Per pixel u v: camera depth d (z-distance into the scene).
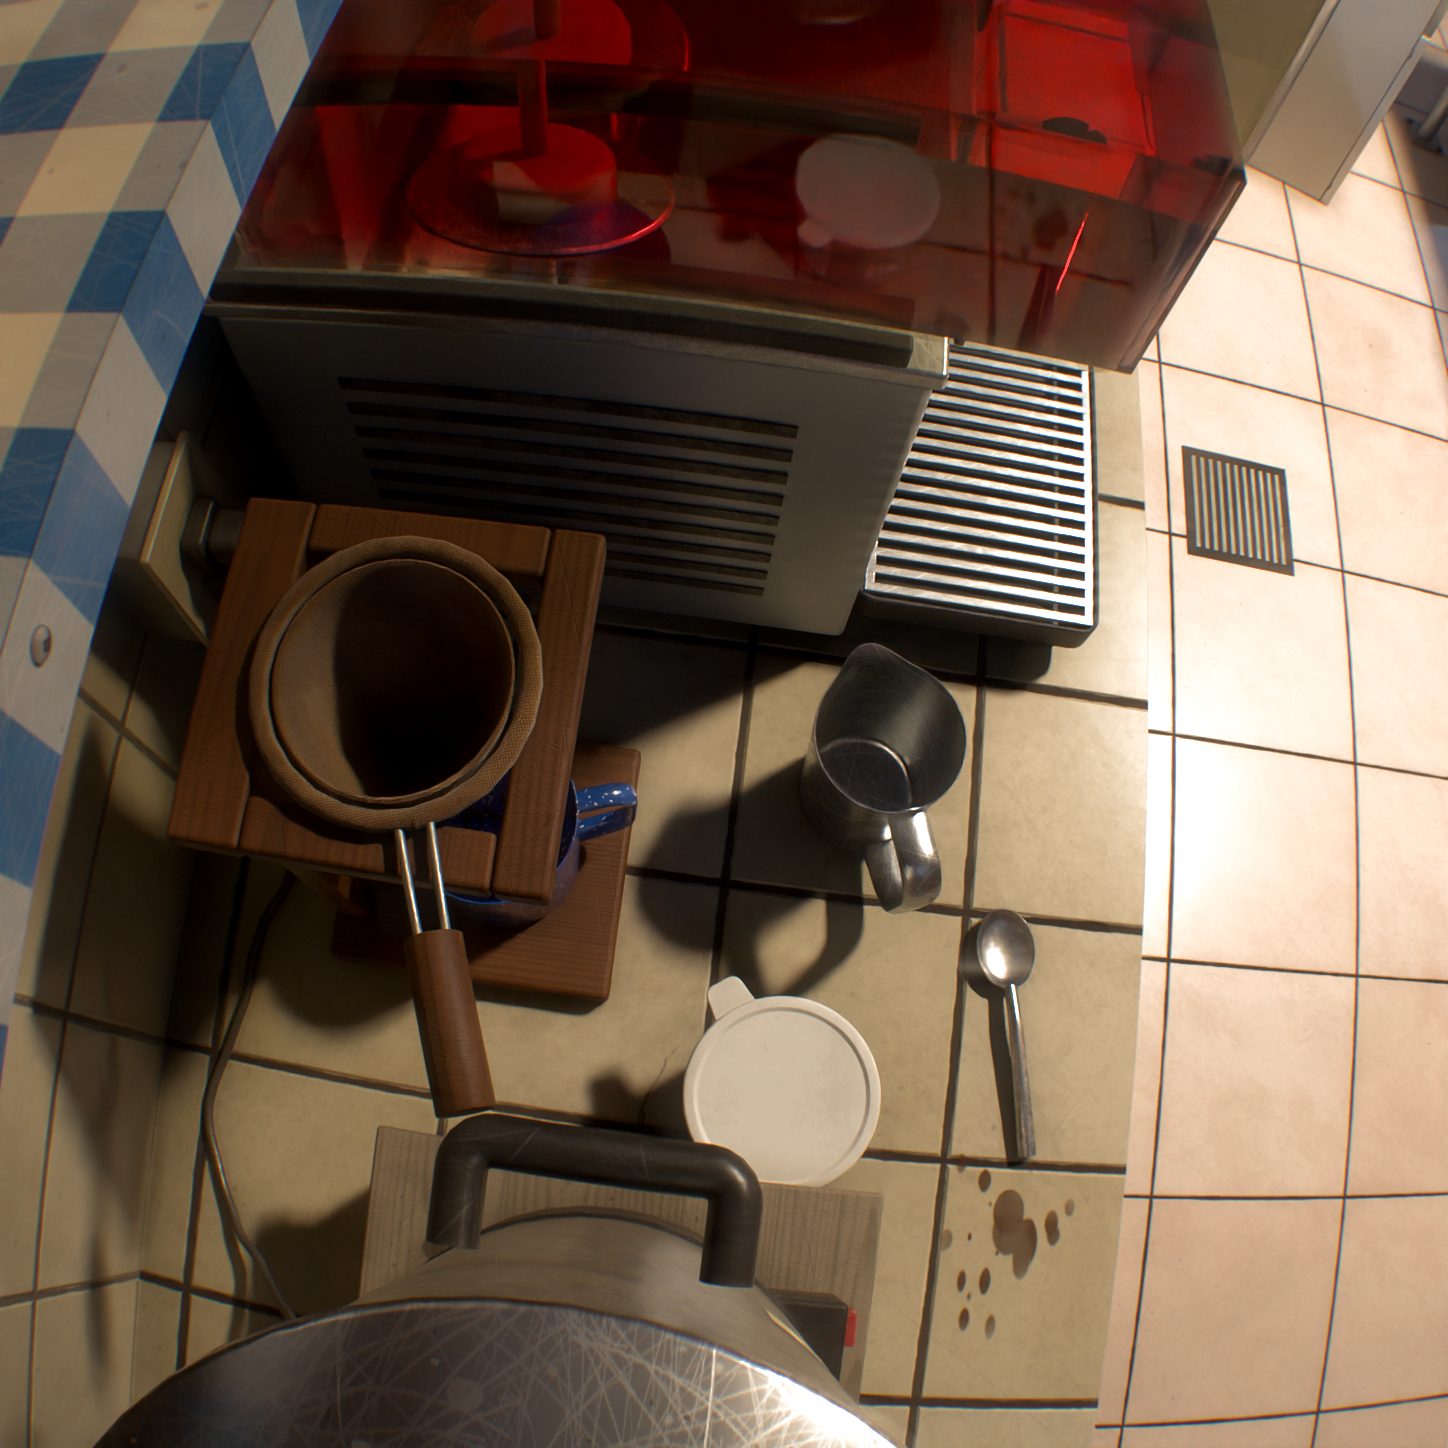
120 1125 0.630
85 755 0.562
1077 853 0.777
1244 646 1.833
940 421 0.835
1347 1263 1.558
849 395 0.532
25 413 0.192
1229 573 1.869
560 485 0.639
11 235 0.205
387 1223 0.581
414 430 0.598
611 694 0.787
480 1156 0.294
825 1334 0.527
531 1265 0.318
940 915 0.760
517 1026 0.723
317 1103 0.699
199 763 0.450
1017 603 0.798
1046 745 0.797
